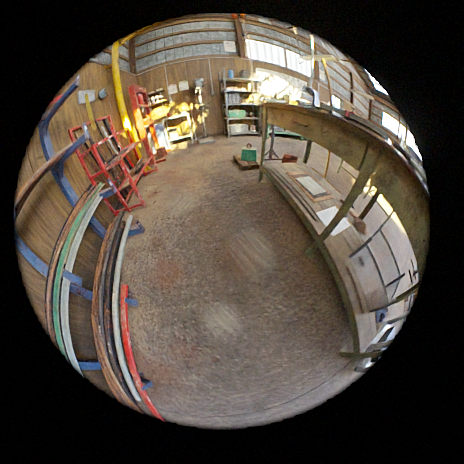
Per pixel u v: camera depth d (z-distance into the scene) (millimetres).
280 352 411
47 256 222
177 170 1779
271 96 2055
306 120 471
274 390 199
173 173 1730
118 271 696
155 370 323
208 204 1220
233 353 451
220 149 2212
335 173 1580
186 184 1488
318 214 756
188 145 2642
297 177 1051
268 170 1162
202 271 810
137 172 1278
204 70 1513
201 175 1594
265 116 828
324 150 2411
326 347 326
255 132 2736
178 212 1185
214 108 2419
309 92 559
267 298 657
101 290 566
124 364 243
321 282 649
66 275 202
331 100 480
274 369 332
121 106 920
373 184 235
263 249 877
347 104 1776
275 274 750
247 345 479
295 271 740
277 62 1316
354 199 354
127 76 810
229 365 395
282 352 407
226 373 355
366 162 235
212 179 1505
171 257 888
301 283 679
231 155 1970
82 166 655
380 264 389
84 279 561
